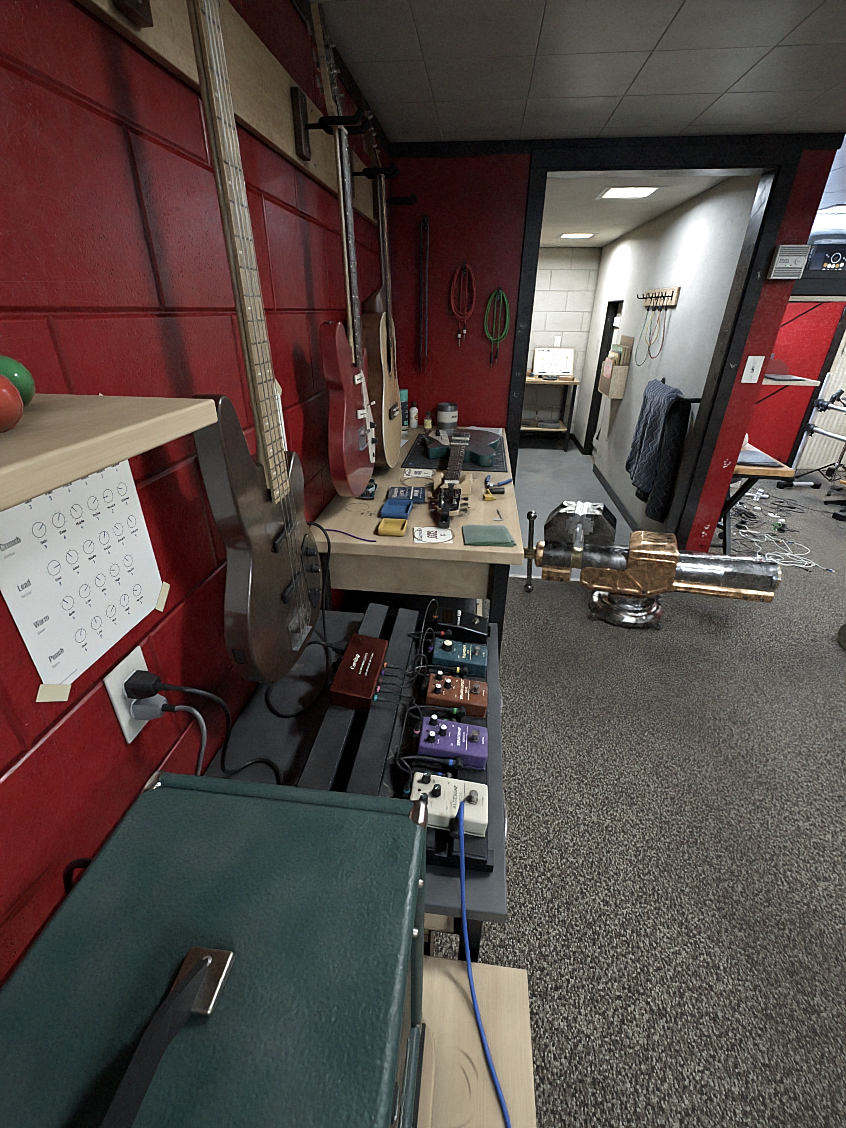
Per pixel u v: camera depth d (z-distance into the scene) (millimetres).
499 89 1509
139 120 606
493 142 1964
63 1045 273
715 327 2496
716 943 1239
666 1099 992
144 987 297
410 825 392
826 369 4549
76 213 523
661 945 1233
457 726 854
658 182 2552
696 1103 988
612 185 2624
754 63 1334
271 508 790
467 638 1126
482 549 1209
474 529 1292
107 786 626
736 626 2492
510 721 1900
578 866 1407
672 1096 996
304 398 1236
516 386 2374
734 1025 1096
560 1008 1120
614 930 1262
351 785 767
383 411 1525
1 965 492
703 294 2659
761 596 2235
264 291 976
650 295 3467
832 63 1327
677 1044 1067
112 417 342
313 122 1124
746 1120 968
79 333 537
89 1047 272
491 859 703
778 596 2761
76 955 311
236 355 882
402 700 1019
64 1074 263
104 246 564
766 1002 1134
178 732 776
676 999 1137
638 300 3792
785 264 2008
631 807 1576
